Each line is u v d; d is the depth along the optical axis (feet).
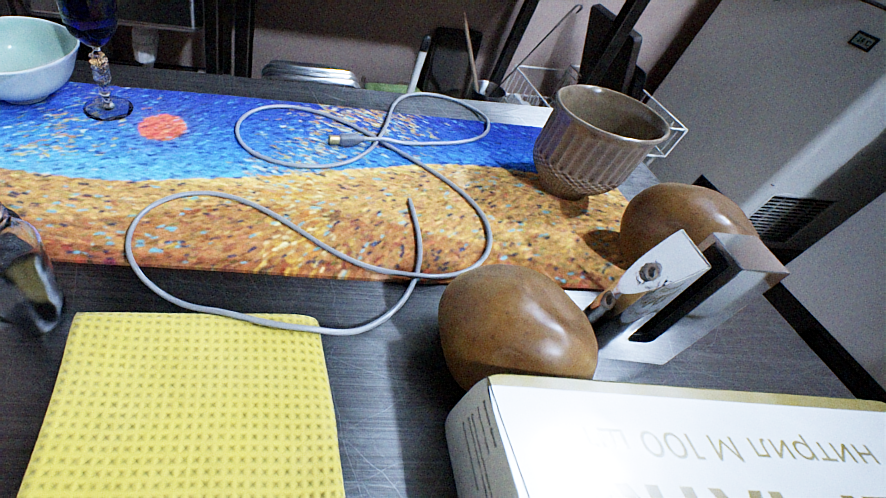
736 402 0.774
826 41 4.519
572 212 1.407
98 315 0.934
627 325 0.959
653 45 6.366
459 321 0.868
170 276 1.075
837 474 0.705
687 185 1.164
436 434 0.884
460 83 6.500
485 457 0.724
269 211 1.233
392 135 1.596
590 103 1.422
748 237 0.881
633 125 1.375
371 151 1.512
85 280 1.039
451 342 0.880
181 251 1.117
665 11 6.039
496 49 6.368
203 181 1.308
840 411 0.785
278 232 1.200
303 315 1.011
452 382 0.966
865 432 0.762
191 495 0.730
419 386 0.951
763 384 1.055
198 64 6.449
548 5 5.959
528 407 0.723
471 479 0.761
